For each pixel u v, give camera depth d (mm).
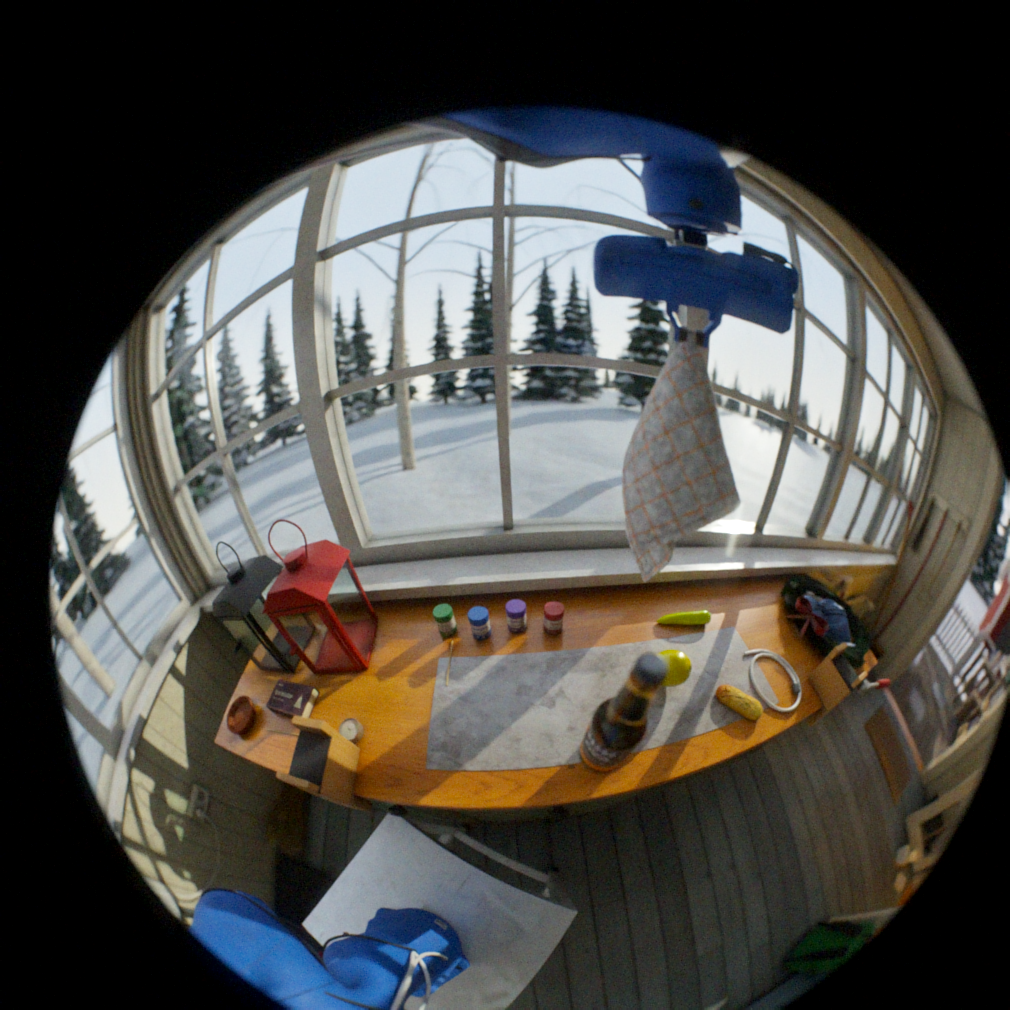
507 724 369
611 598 575
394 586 531
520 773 314
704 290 114
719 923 330
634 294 150
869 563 650
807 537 657
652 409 235
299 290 163
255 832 414
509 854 703
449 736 351
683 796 826
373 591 524
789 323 92
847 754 682
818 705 320
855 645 364
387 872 272
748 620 510
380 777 291
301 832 549
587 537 614
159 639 294
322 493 466
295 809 630
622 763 318
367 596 531
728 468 222
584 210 152
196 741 345
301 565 329
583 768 317
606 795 286
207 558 501
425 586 530
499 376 398
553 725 367
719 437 212
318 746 245
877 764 513
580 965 311
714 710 362
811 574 732
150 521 244
